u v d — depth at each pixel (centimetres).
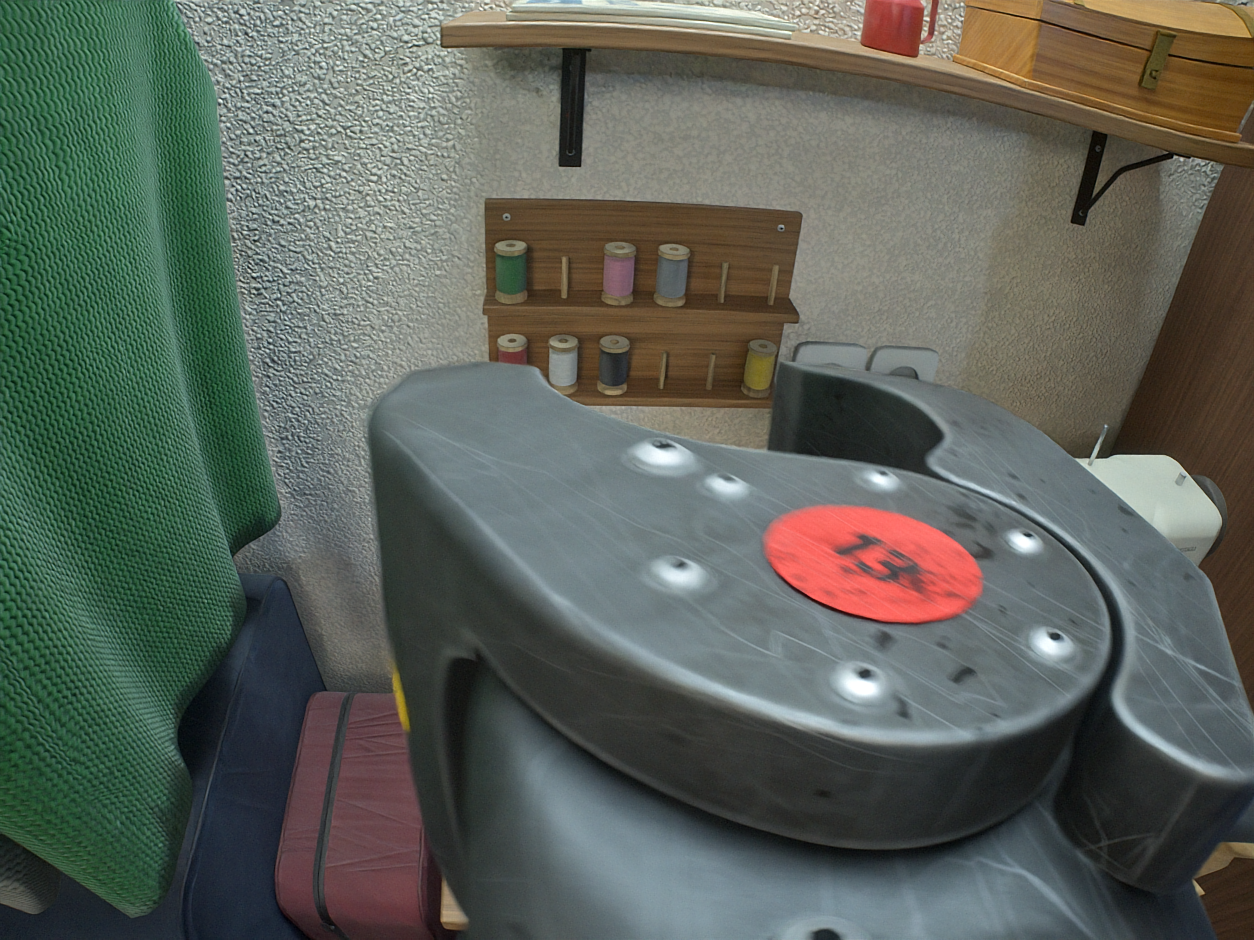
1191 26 43.8
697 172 64.3
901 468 10.3
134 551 41.9
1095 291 73.4
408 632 8.3
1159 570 5.6
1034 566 5.7
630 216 65.1
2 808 27.0
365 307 69.6
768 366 71.8
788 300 70.3
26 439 30.8
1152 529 6.4
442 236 66.1
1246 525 60.9
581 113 59.8
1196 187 65.4
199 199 48.3
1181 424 71.5
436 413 8.5
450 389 9.9
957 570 5.6
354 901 68.1
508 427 8.1
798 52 44.6
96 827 31.9
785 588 5.4
